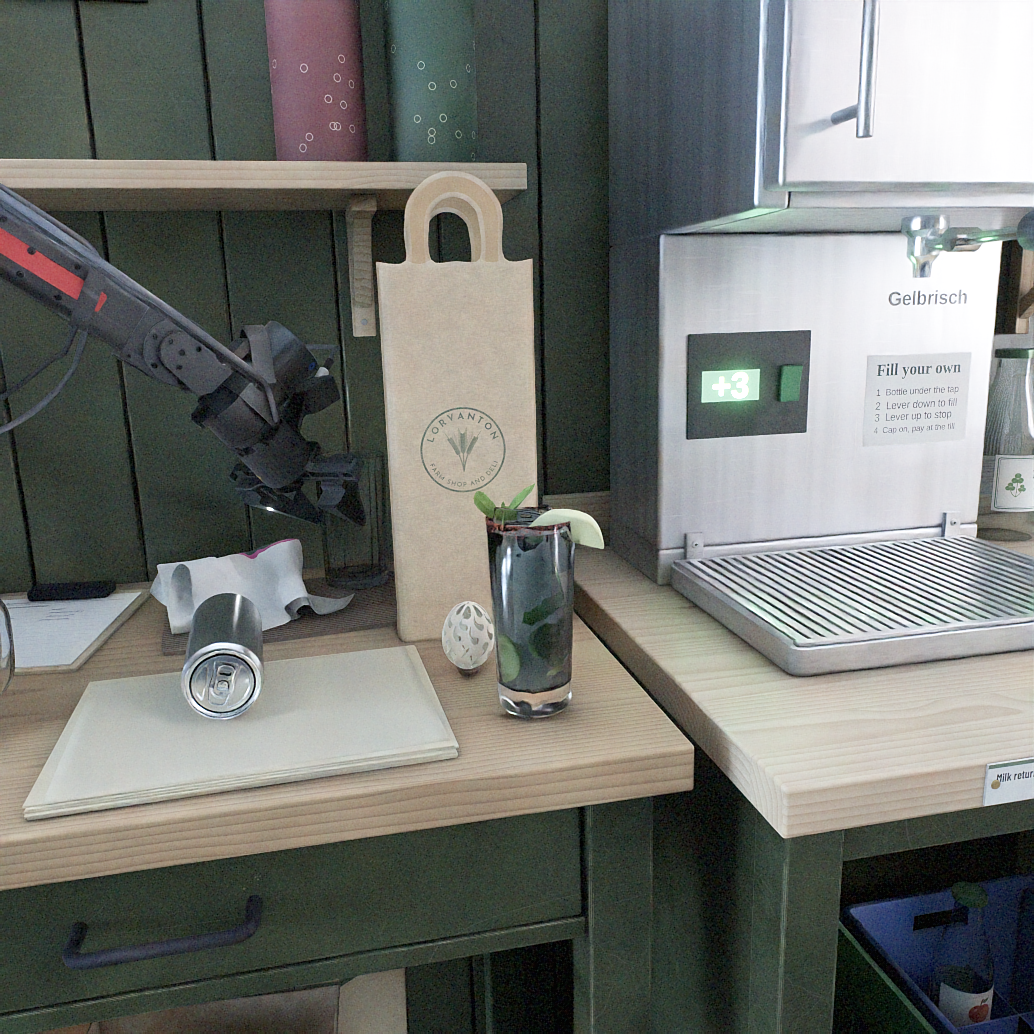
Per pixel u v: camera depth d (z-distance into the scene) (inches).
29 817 21.24
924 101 26.51
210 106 38.09
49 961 22.86
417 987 49.00
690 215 32.20
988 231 28.49
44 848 20.90
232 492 41.24
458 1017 49.98
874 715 25.62
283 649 32.09
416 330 30.04
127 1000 23.64
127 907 23.01
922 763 22.87
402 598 32.01
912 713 25.68
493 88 39.94
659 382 36.41
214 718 25.23
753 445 37.78
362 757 23.20
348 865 24.10
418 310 29.91
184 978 23.77
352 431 41.83
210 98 37.70
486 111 40.09
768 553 38.50
